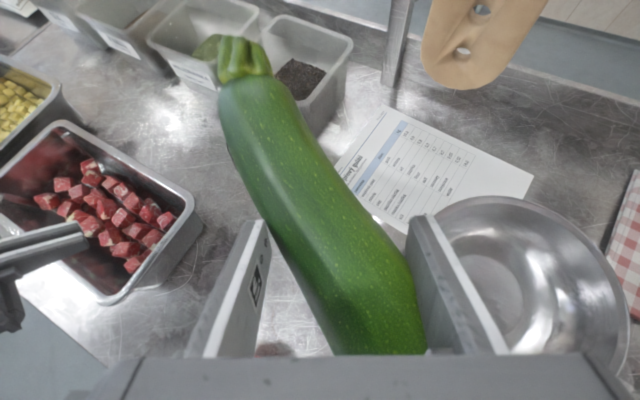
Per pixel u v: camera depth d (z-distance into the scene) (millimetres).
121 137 571
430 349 72
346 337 102
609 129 453
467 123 521
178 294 441
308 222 103
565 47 1689
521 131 506
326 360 53
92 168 486
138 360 54
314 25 572
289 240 108
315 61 611
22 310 250
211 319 73
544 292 390
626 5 1521
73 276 361
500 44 364
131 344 419
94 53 675
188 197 393
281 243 111
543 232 381
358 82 579
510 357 52
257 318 100
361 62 592
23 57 690
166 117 582
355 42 557
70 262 382
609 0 1537
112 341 422
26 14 770
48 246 255
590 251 339
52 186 491
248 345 89
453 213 375
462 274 83
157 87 617
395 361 52
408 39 495
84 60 669
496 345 64
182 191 397
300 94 500
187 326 422
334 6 1990
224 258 458
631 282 389
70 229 272
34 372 1220
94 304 445
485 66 399
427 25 390
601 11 1591
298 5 550
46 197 457
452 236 424
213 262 457
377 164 502
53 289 460
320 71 523
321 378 50
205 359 54
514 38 349
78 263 389
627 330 305
